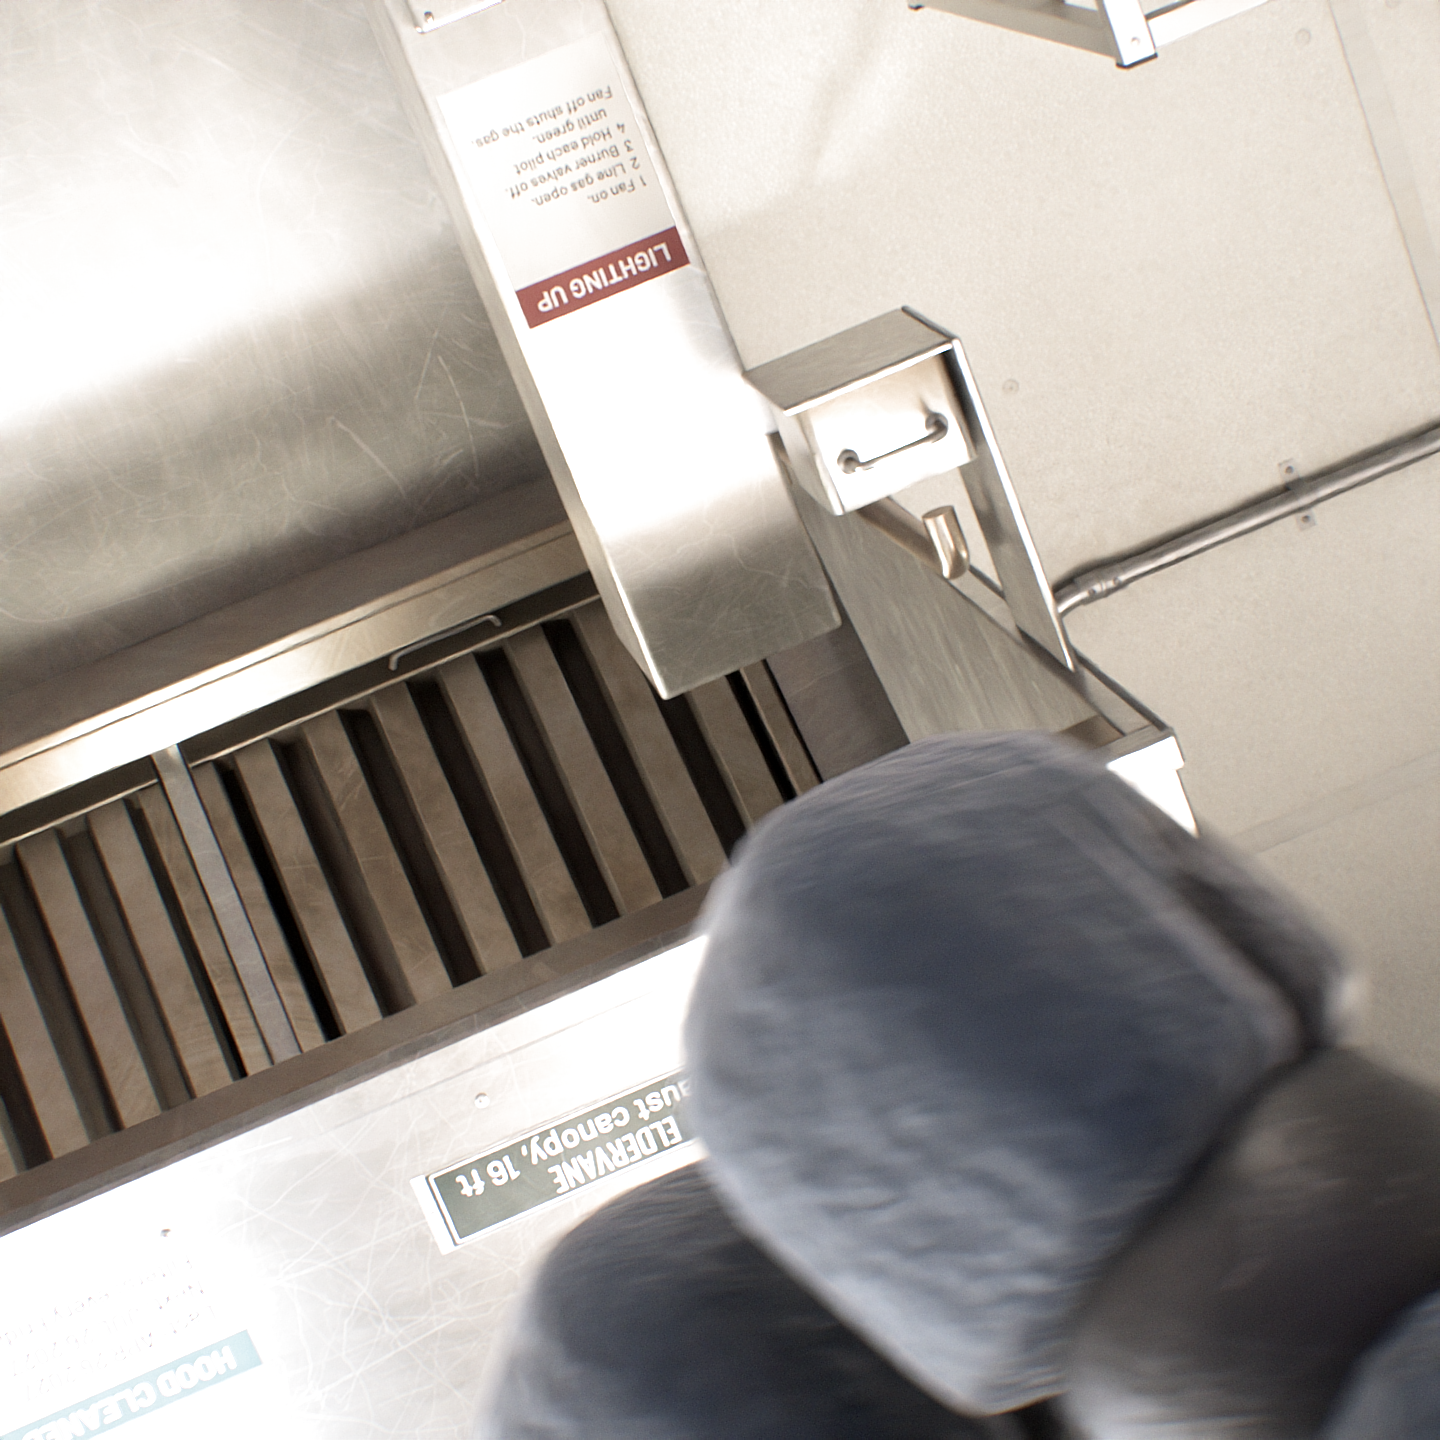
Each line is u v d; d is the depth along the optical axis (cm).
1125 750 221.6
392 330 333.7
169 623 336.4
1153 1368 10.3
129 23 322.8
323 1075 220.4
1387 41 345.0
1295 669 358.7
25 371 328.4
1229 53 342.4
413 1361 223.6
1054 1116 10.2
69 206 325.7
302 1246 220.4
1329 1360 10.1
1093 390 347.9
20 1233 215.7
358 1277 221.6
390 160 329.9
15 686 335.1
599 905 321.3
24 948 320.7
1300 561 356.0
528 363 256.0
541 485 336.5
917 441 230.5
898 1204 10.6
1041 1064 10.2
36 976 320.0
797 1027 10.7
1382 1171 10.2
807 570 263.2
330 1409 223.3
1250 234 347.1
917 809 10.7
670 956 219.1
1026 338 345.4
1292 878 364.0
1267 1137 10.3
